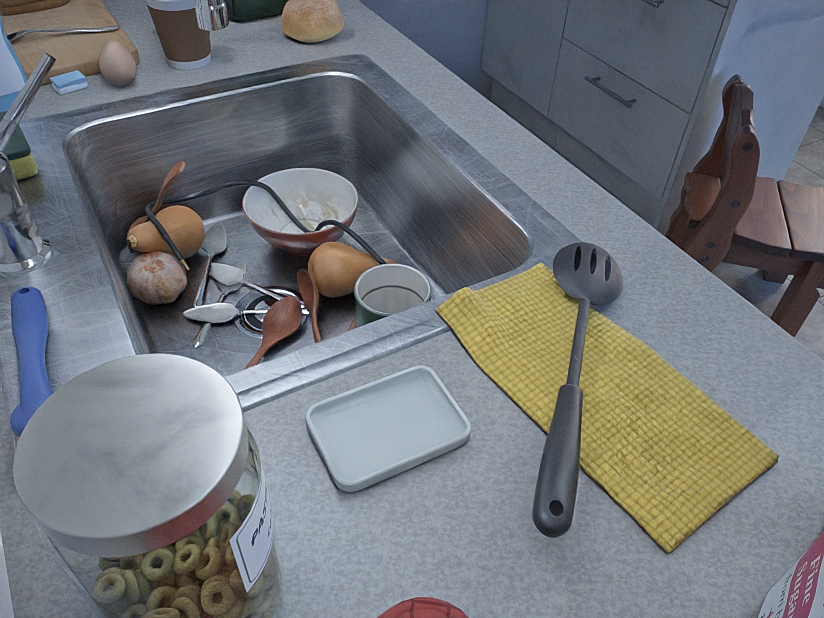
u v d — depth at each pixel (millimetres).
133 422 280
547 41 2236
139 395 290
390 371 532
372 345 546
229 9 991
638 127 2011
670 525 437
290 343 778
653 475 467
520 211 688
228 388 295
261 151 915
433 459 476
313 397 511
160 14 831
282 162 941
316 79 894
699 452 482
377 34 996
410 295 762
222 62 910
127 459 267
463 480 465
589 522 445
